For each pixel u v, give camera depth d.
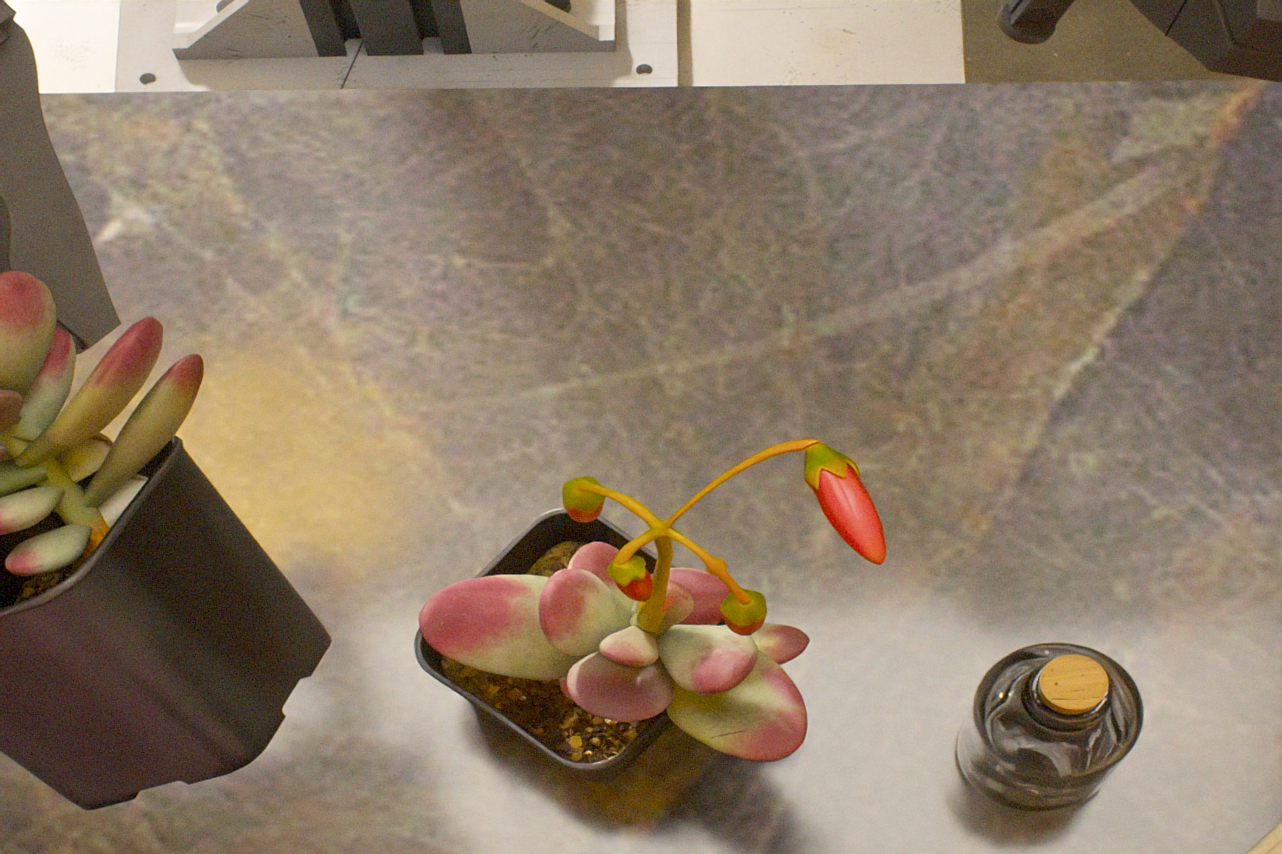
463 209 0.833
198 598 0.576
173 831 0.769
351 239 0.831
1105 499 0.794
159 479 0.576
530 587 0.695
